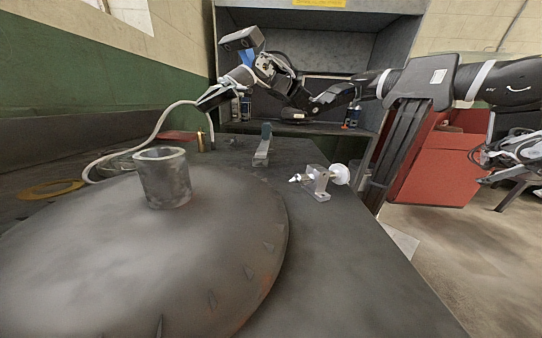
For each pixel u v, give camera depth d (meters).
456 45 1.571
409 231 1.312
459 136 1.317
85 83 0.452
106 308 0.091
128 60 0.570
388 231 0.725
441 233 1.308
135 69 0.601
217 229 0.145
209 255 0.123
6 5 0.314
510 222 1.492
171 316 0.095
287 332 0.122
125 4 0.629
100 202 0.173
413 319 0.134
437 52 1.603
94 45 0.465
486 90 0.355
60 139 0.399
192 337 0.095
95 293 0.096
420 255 1.102
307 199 0.291
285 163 0.456
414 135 0.486
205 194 0.203
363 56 1.484
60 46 0.395
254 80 0.388
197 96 1.067
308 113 0.517
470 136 1.312
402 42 1.097
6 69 0.321
